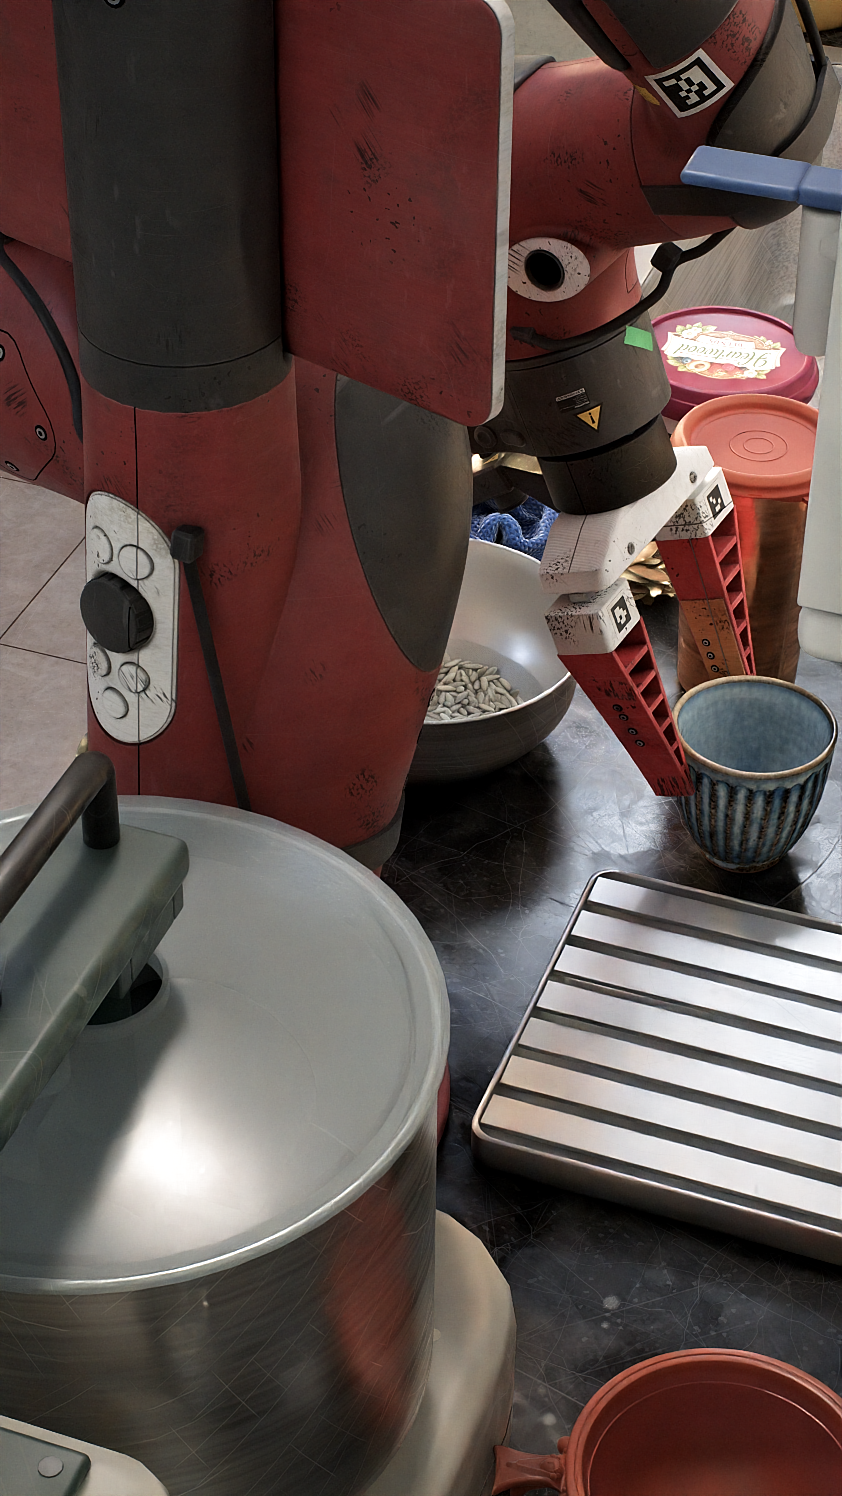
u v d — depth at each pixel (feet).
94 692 3.562
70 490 3.778
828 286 3.313
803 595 2.828
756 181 3.258
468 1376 3.328
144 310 3.181
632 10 3.463
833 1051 4.218
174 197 3.086
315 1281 2.777
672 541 4.497
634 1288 3.858
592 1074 4.176
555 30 10.789
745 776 4.363
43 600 9.989
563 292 3.970
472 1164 4.045
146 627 3.433
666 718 4.361
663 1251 3.913
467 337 3.118
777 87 3.642
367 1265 2.846
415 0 2.921
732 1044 4.144
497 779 4.769
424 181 3.031
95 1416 2.771
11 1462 2.460
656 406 4.180
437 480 3.540
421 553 3.531
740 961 4.292
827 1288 3.860
